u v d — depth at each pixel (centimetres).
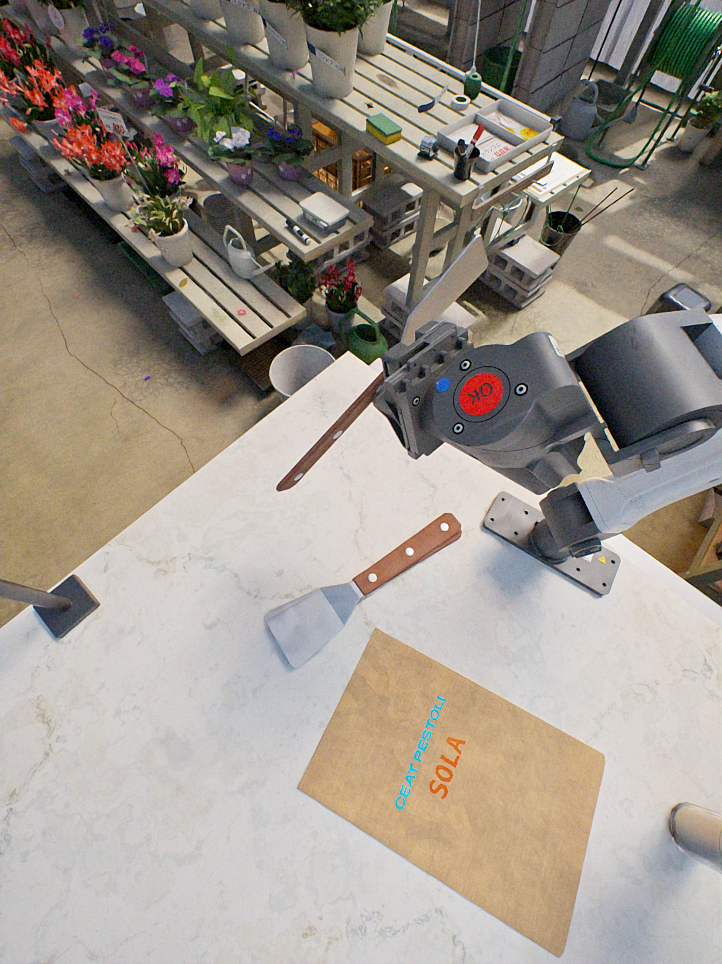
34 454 163.2
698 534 160.5
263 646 55.8
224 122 151.8
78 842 46.3
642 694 55.2
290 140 147.1
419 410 32.5
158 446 167.1
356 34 130.9
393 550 60.4
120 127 144.7
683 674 56.5
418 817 48.5
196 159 162.6
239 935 43.7
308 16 129.4
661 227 243.1
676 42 230.2
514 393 20.9
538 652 56.9
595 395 26.2
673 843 48.5
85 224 222.9
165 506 63.7
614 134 286.1
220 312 158.7
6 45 178.2
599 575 60.9
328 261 200.3
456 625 58.0
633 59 279.6
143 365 184.2
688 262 230.5
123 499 156.8
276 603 58.3
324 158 173.2
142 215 155.5
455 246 164.1
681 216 248.6
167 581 58.9
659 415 22.5
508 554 62.8
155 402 176.0
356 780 49.8
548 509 53.0
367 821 48.0
